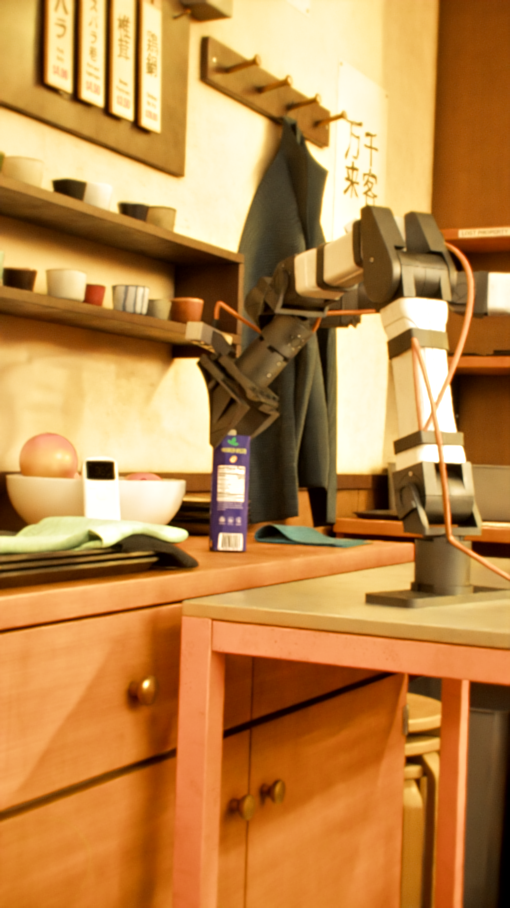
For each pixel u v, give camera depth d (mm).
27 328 1900
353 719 1890
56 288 1832
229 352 1801
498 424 3337
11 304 1710
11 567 1200
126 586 1331
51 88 1911
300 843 1738
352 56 2935
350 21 2919
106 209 1919
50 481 1693
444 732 2113
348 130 2925
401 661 1240
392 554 2005
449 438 1450
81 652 1266
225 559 1645
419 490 1429
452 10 3413
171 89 2213
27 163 1753
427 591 1420
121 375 2127
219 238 2408
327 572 1785
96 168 2045
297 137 2593
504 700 3072
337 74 2864
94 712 1289
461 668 1213
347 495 2987
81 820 1274
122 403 2133
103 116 2034
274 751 1658
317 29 2764
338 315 1898
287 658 1296
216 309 1845
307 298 1717
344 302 1887
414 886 2252
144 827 1380
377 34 3063
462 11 3400
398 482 1466
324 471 2526
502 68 3348
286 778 1692
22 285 1760
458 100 3401
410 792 2264
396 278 1471
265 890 1647
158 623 1393
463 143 3393
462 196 3392
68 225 1895
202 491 2380
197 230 2335
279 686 1665
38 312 1799
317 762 1780
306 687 1740
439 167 3422
